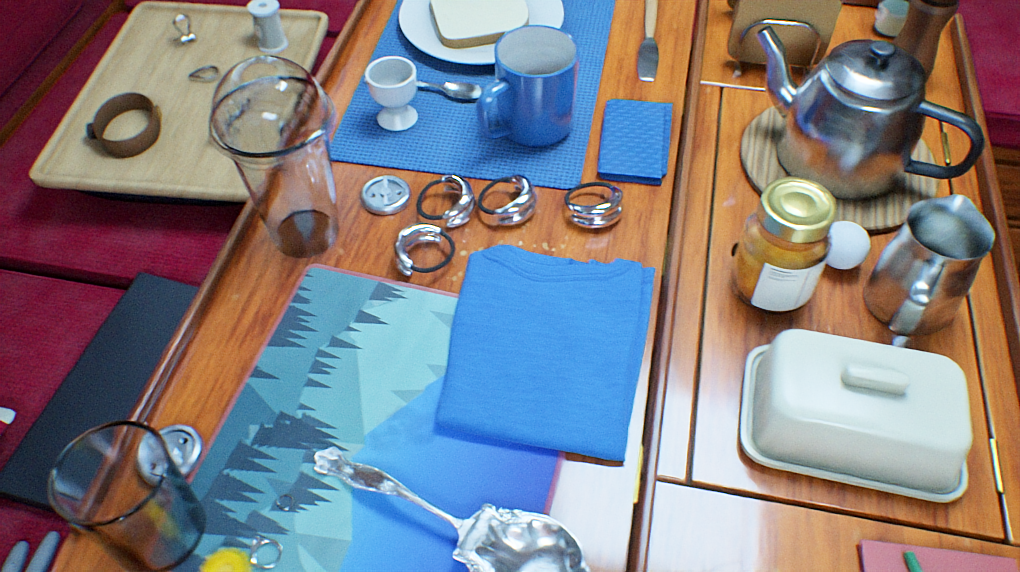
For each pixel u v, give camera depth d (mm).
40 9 1426
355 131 888
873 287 729
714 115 903
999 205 792
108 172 1175
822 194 684
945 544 612
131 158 1192
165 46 1352
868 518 633
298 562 604
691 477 647
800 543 613
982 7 1511
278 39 1334
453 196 832
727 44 934
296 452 658
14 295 1136
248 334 732
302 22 1392
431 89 930
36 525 926
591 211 784
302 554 608
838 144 768
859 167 776
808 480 643
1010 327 717
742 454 657
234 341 727
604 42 979
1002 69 1412
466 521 606
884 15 963
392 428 670
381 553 608
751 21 903
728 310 743
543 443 650
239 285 766
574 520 625
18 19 1381
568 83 812
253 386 695
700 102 916
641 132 871
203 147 1207
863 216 798
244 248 793
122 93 1230
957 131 885
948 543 613
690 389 693
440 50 951
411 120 889
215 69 1307
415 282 766
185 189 1138
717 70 950
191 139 1217
